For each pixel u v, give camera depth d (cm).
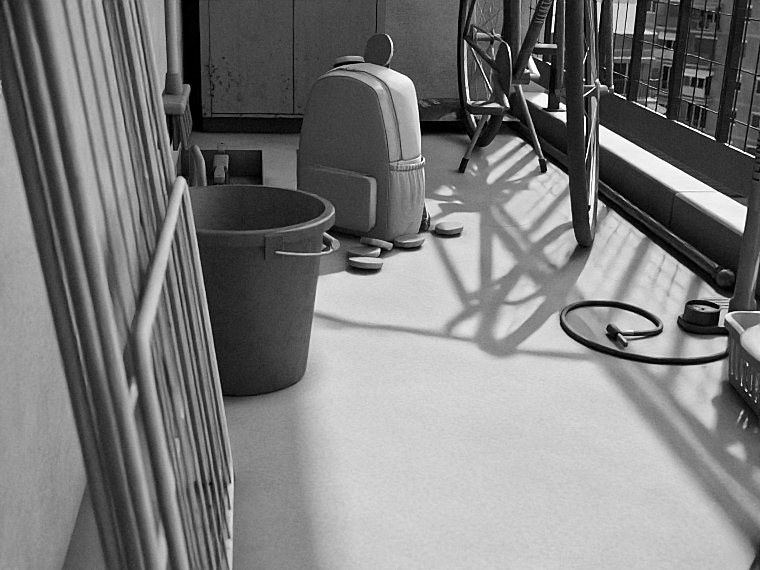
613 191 269.2
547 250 229.1
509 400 155.2
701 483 133.5
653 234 243.9
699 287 208.0
